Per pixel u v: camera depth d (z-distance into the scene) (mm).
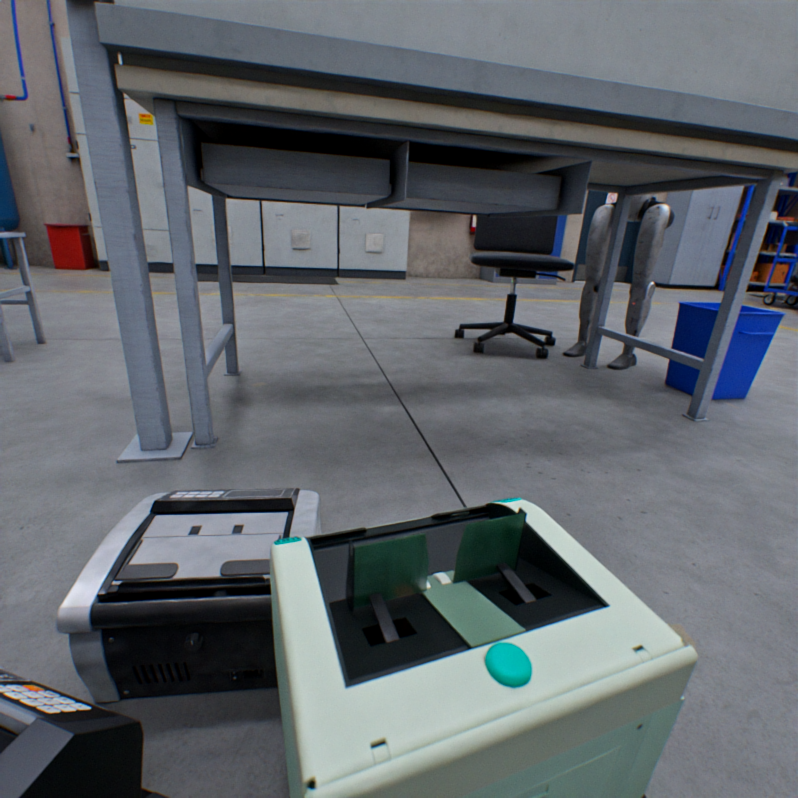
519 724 198
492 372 1855
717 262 6085
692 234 5842
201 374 1045
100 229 4347
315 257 4894
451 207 1403
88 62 785
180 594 659
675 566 785
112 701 515
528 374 1856
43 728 283
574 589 288
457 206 1336
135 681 504
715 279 6179
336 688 207
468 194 1145
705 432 1370
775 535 887
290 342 2148
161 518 585
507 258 1980
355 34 859
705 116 1035
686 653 236
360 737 188
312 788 199
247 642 498
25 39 4042
